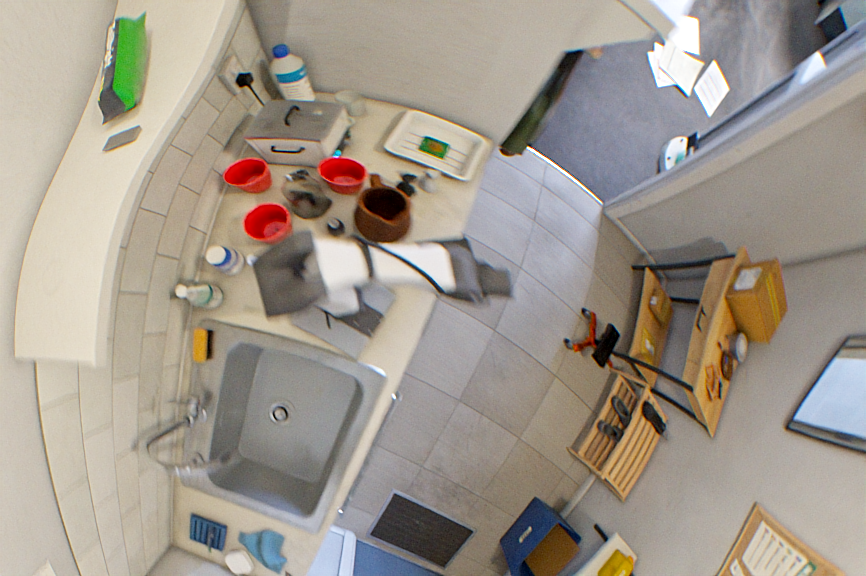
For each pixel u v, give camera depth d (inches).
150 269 15.76
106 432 22.49
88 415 19.32
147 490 34.37
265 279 10.64
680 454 17.46
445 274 9.02
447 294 10.05
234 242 18.63
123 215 5.50
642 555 30.10
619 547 32.37
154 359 23.78
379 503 72.81
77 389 16.81
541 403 44.60
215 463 24.30
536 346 37.33
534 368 40.58
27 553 18.36
